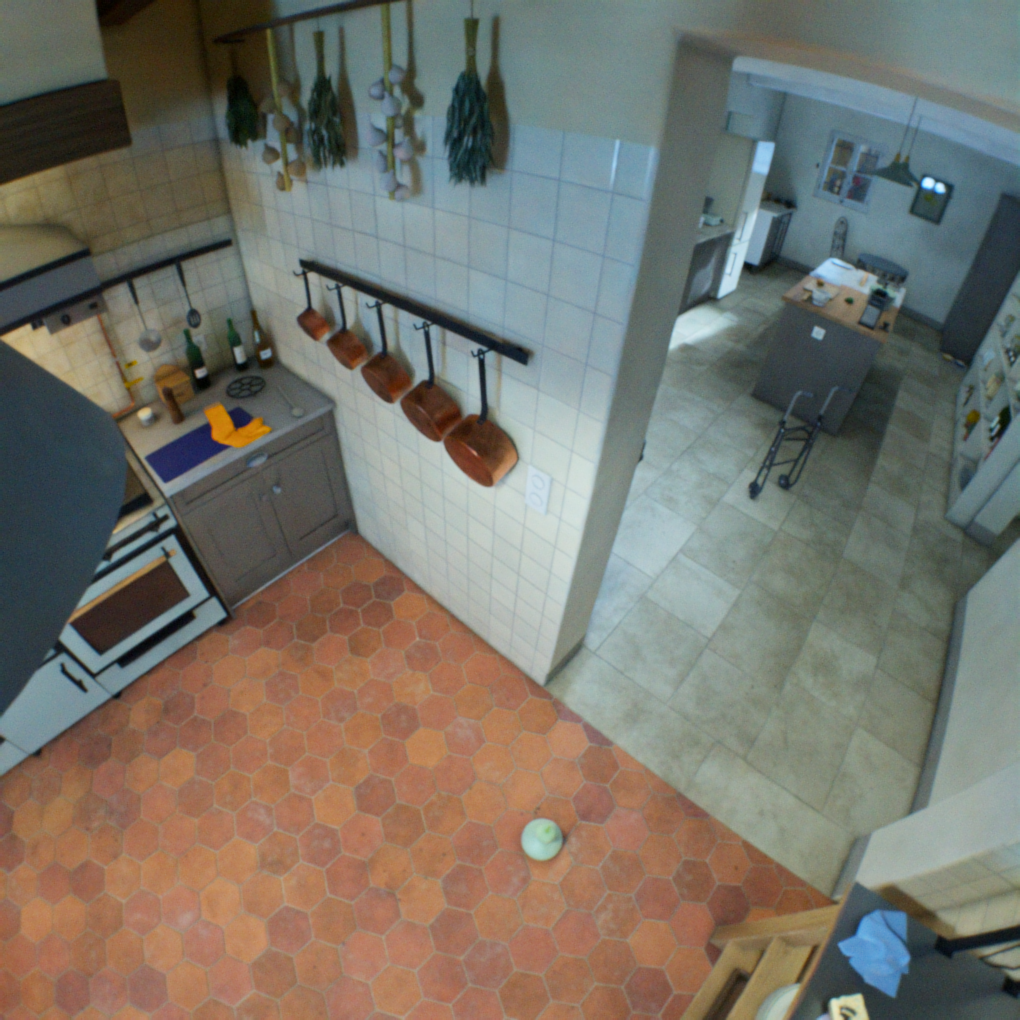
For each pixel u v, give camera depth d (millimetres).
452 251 1270
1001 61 395
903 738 2030
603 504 1536
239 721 2023
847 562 2834
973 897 1051
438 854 1716
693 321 5163
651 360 1260
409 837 1755
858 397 4304
